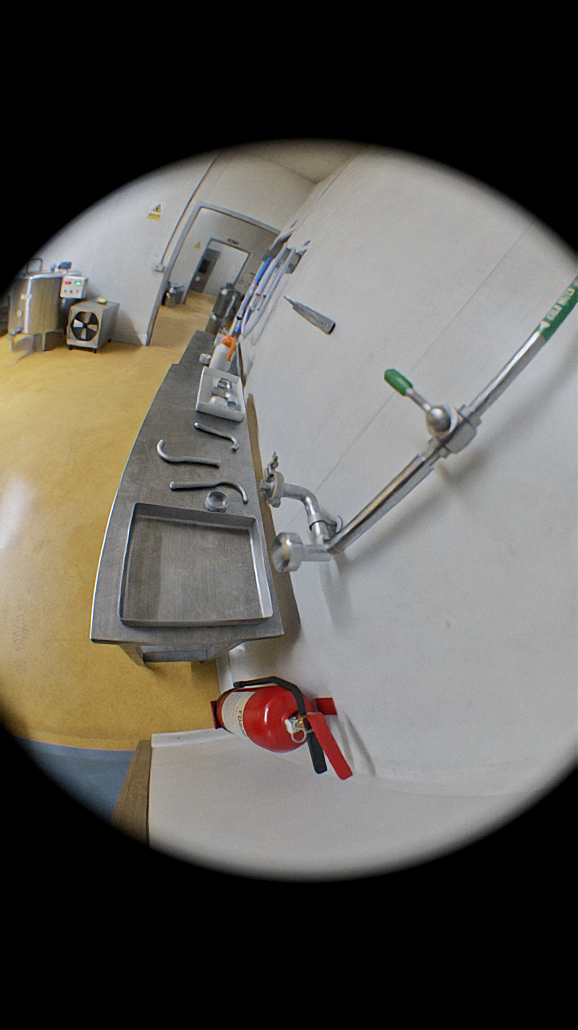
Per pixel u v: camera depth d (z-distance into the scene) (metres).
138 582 0.412
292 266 1.130
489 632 0.226
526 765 0.118
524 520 0.215
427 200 0.290
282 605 0.645
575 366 0.153
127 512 0.487
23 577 0.743
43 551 0.887
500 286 0.216
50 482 1.102
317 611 0.513
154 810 0.178
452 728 0.221
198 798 0.253
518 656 0.188
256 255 4.875
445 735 0.225
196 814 0.193
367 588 0.406
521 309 0.198
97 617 0.329
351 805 0.207
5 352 1.210
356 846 0.110
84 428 1.477
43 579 0.818
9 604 0.622
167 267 1.999
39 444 1.158
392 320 0.417
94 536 1.128
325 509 0.540
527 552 0.208
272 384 0.971
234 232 4.119
